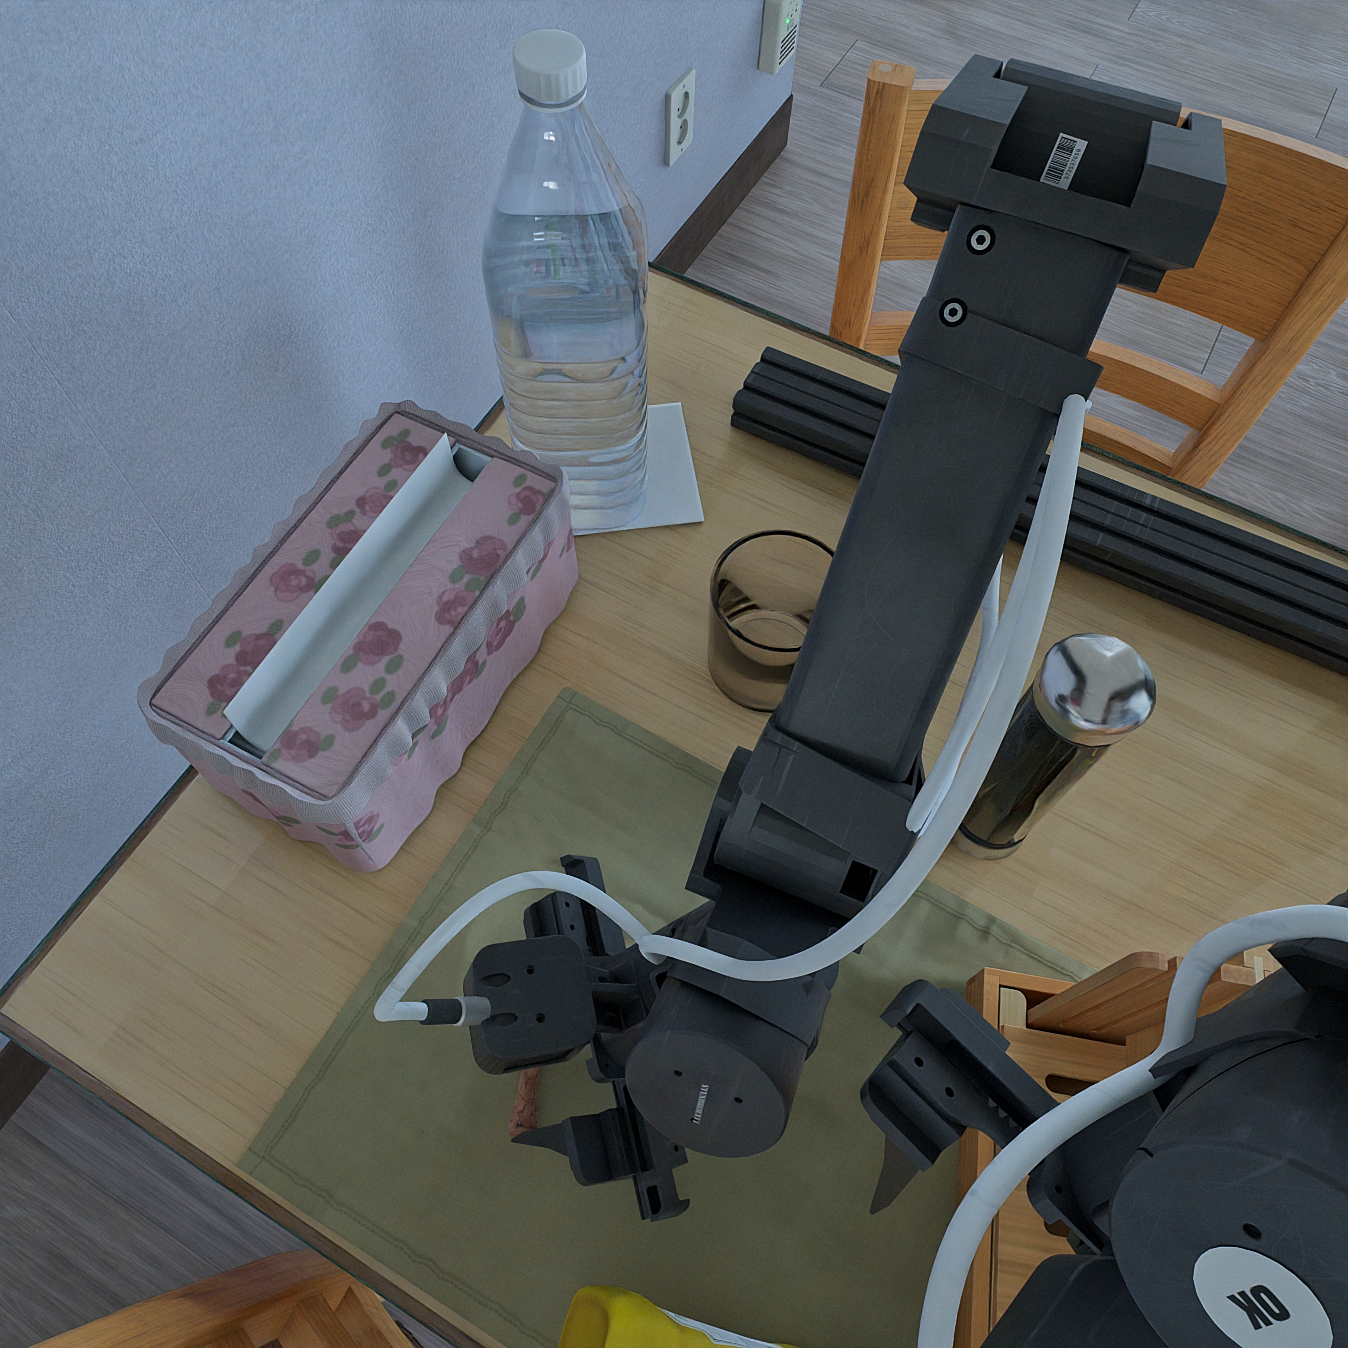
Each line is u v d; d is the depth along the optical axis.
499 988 0.421
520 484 0.618
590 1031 0.423
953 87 0.319
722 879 0.423
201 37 0.807
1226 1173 0.191
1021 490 0.329
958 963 0.597
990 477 0.329
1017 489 0.329
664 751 0.653
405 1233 0.528
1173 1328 0.208
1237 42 2.247
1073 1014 0.514
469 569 0.590
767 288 1.873
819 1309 0.517
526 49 0.472
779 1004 0.380
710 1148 0.391
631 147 1.504
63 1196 1.183
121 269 0.838
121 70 0.761
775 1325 0.514
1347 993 0.228
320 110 0.948
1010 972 0.560
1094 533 0.702
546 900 0.521
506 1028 0.413
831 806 0.372
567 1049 0.429
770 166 2.026
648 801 0.638
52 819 1.059
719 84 1.670
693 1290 0.520
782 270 1.895
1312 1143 0.185
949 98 0.309
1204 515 0.711
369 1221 0.530
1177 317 1.863
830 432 0.737
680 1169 0.545
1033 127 0.341
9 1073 1.178
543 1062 0.432
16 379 0.799
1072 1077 0.534
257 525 1.138
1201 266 0.865
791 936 0.405
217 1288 0.547
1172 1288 0.206
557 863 0.619
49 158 0.743
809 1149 0.550
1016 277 0.308
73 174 0.765
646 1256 0.526
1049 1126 0.224
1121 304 1.875
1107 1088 0.233
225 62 0.836
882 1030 0.579
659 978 0.429
